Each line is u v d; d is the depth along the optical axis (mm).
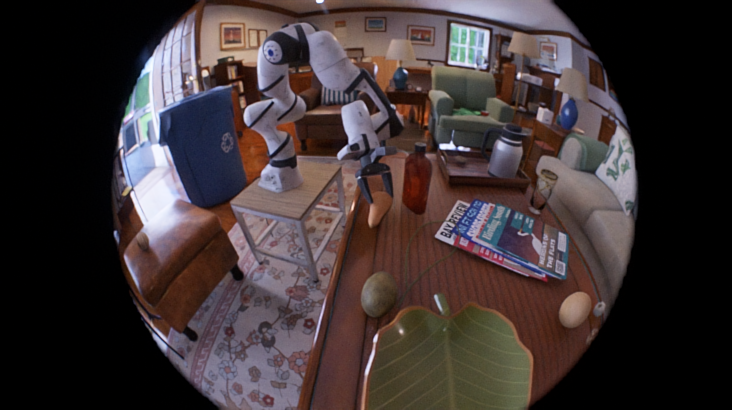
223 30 2409
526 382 223
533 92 4550
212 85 2626
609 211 754
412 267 523
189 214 777
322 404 261
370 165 644
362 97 2109
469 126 2017
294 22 4713
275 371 656
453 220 642
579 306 289
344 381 302
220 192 1527
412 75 5563
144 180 1948
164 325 659
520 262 484
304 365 697
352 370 321
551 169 1169
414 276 501
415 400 258
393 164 980
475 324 357
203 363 585
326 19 4830
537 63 4035
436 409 240
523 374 241
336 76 585
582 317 273
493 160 845
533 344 324
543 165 1256
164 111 992
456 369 299
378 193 654
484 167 944
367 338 377
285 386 609
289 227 1368
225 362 633
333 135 2240
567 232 584
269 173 933
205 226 753
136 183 1893
